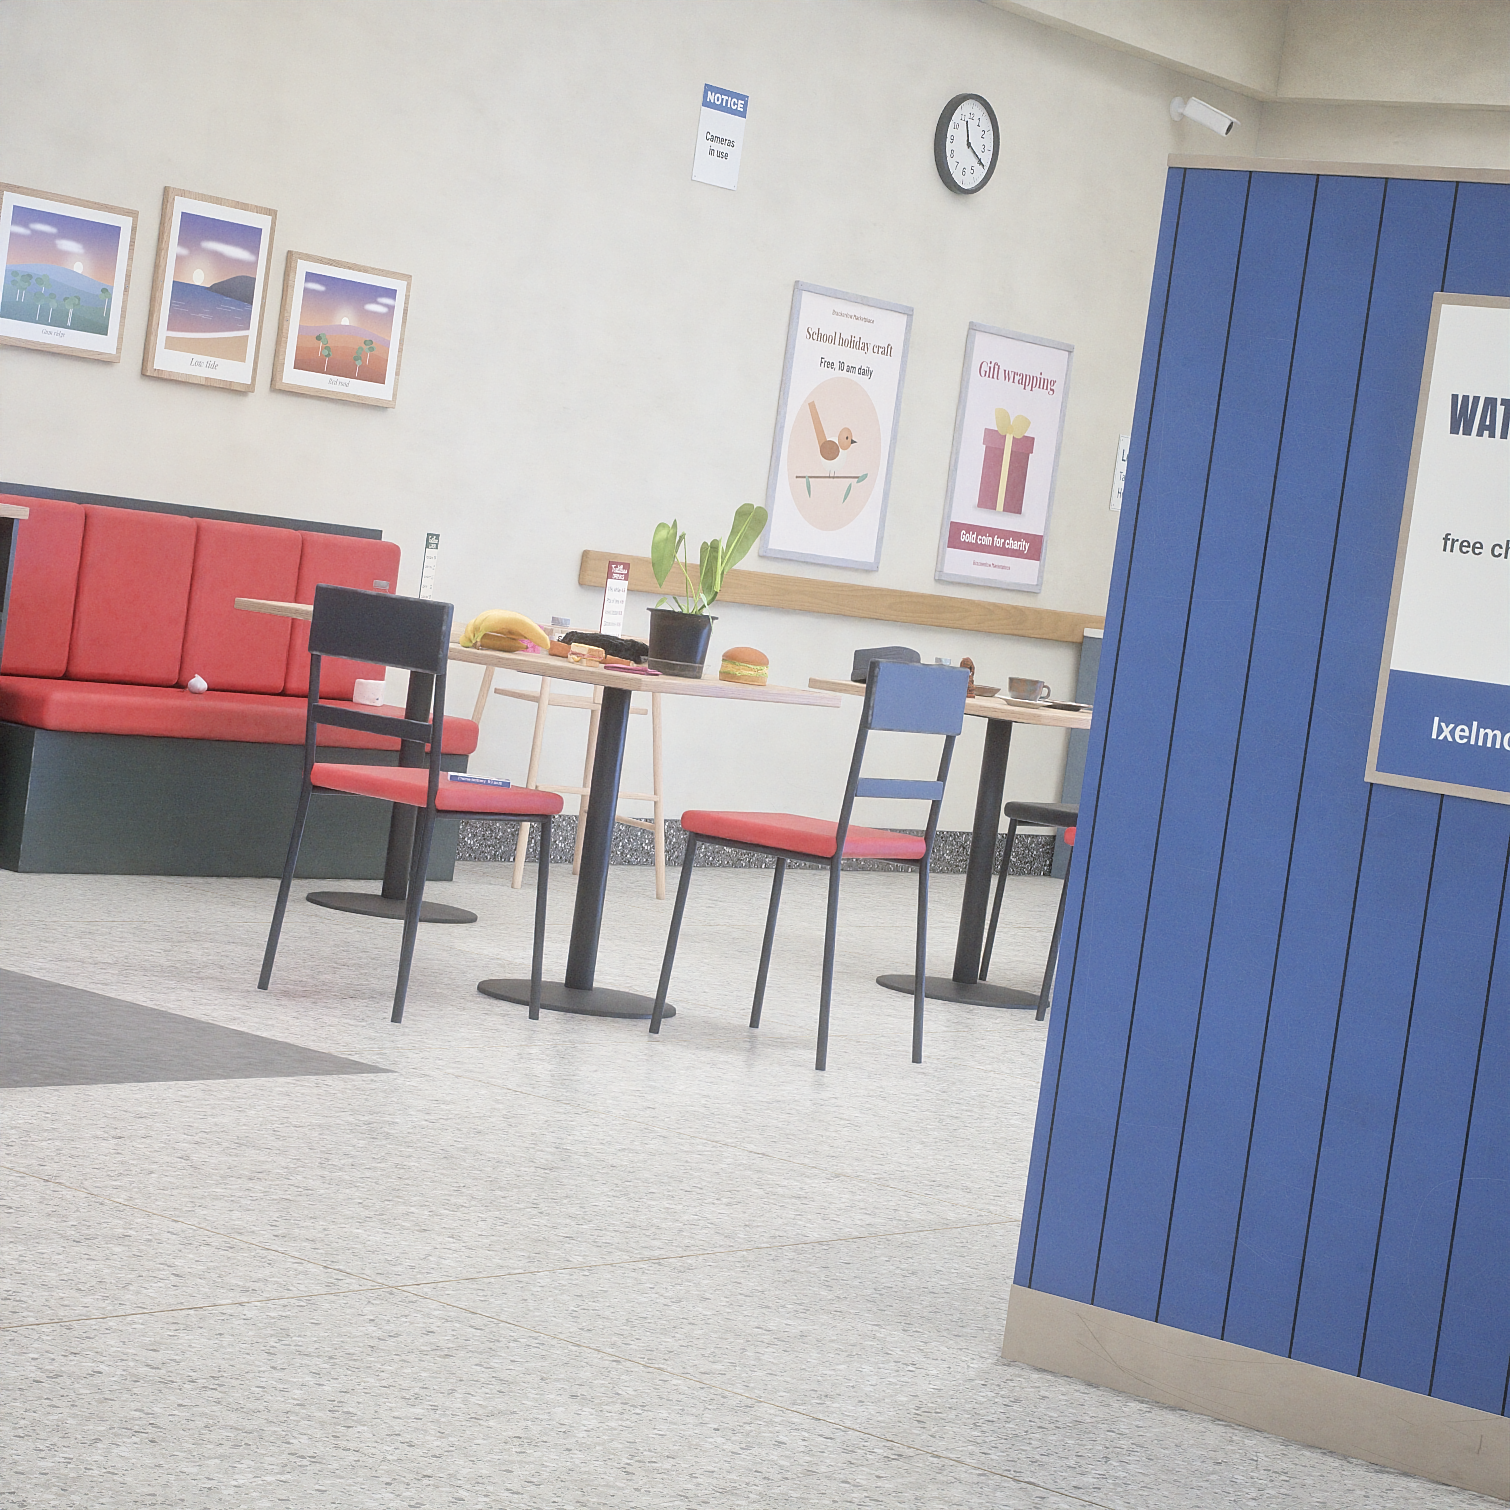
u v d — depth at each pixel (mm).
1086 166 13382
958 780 13278
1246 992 4836
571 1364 4643
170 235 9980
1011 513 13289
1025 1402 4776
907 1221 5999
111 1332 4481
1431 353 4704
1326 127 14089
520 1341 4735
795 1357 4860
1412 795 4703
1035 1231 5016
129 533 9883
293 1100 6377
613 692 8181
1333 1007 4759
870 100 12338
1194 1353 4857
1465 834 4657
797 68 12014
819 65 12100
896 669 7676
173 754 9650
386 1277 5017
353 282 10542
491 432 11113
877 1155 6637
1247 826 4845
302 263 10376
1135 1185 4925
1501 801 4620
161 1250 4995
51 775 9334
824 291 12251
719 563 8021
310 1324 4670
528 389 11215
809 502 12356
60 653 9752
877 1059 7945
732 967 9333
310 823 10079
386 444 10770
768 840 7733
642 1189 5965
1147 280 13798
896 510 12764
